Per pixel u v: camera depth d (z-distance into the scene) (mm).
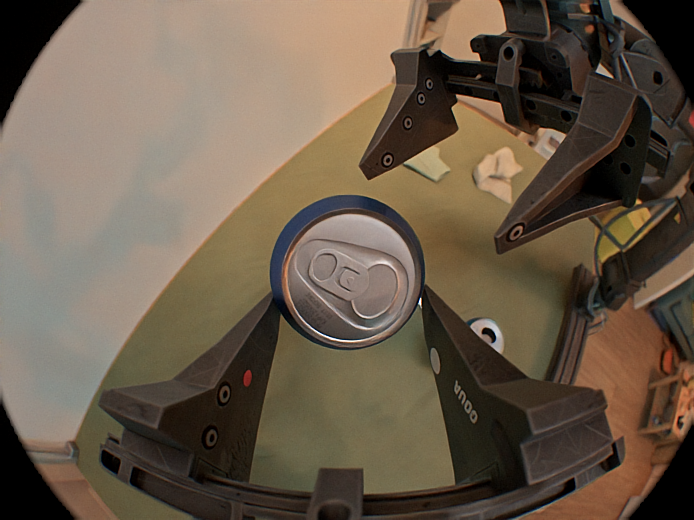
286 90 409
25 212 122
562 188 70
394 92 135
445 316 95
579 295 423
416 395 378
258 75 336
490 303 445
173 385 64
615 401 987
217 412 69
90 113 154
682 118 60
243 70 306
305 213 104
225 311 412
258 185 514
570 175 66
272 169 523
